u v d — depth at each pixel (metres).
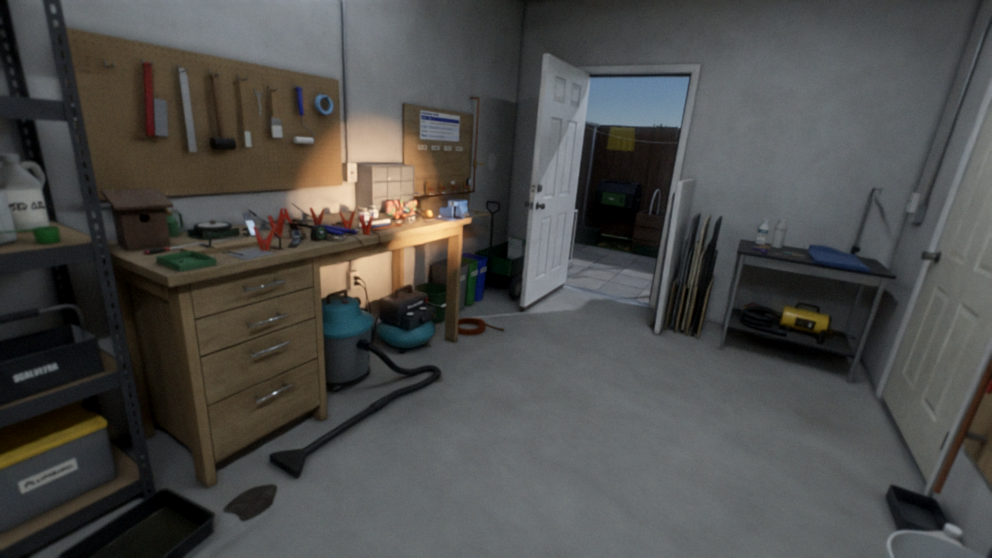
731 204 3.623
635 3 3.664
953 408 1.949
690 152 3.695
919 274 2.594
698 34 3.484
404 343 2.864
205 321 1.600
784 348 3.449
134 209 1.632
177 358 1.622
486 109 3.957
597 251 6.279
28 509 1.437
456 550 1.558
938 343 2.219
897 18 2.897
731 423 2.422
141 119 1.784
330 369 2.389
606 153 7.120
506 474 1.932
